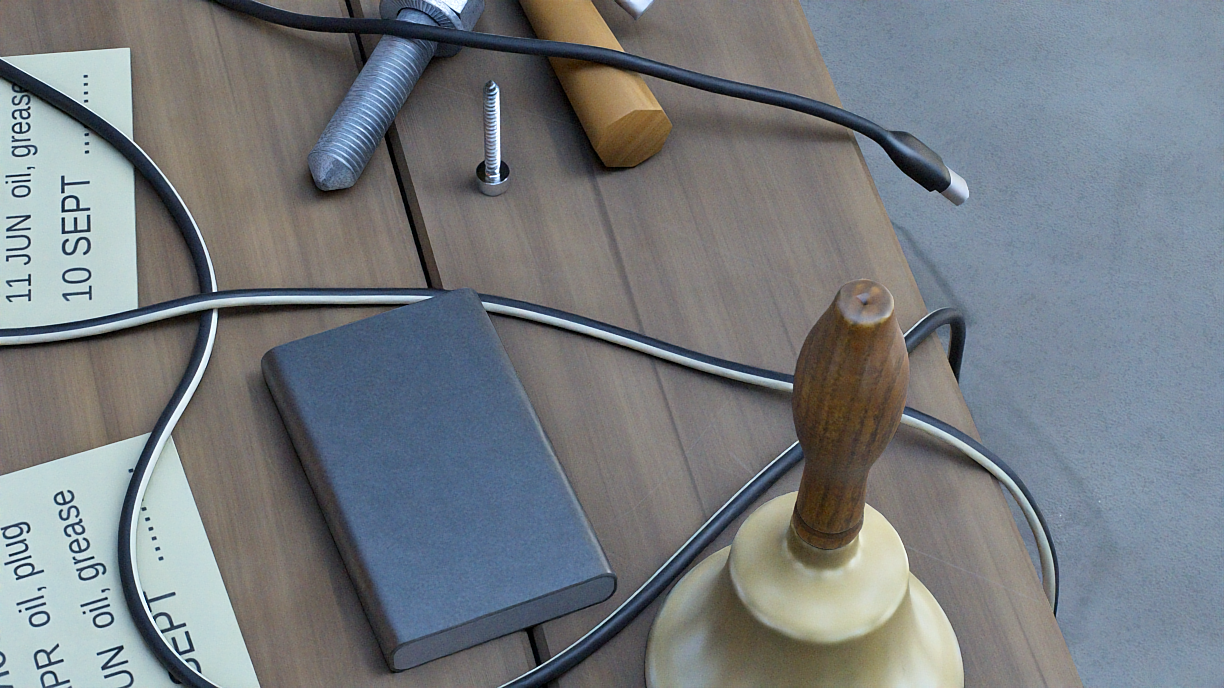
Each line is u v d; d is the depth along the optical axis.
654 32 0.889
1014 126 2.063
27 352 0.812
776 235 0.842
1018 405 1.917
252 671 0.749
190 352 0.813
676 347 0.811
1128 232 2.007
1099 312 1.965
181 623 0.757
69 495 0.780
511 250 0.837
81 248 0.831
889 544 0.713
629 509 0.784
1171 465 1.890
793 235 0.842
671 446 0.797
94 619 0.757
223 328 0.818
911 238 2.001
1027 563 0.776
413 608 0.748
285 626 0.760
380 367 0.794
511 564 0.757
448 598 0.750
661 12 0.894
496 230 0.841
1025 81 2.089
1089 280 1.981
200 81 0.873
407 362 0.795
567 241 0.839
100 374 0.808
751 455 0.795
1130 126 2.065
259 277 0.829
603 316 0.823
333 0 0.894
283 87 0.872
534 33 0.888
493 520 0.765
